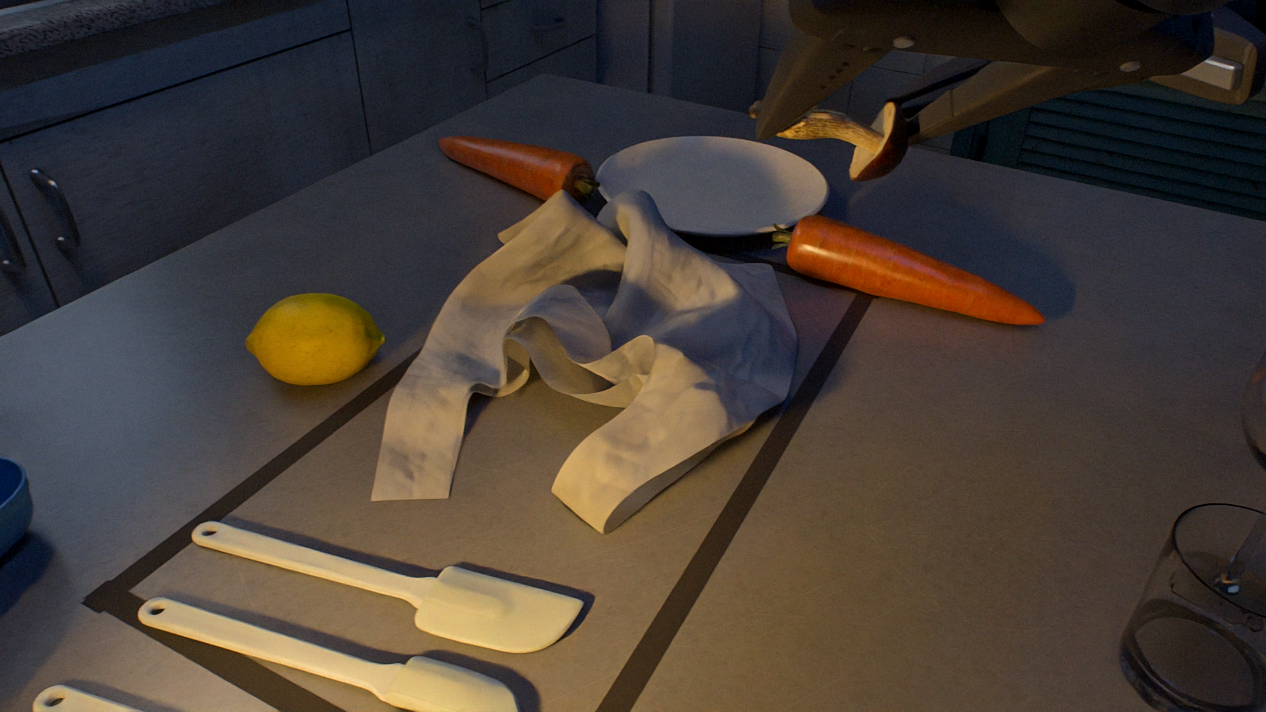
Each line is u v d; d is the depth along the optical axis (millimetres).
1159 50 262
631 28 2174
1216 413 713
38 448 637
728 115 1247
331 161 1539
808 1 242
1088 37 229
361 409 686
